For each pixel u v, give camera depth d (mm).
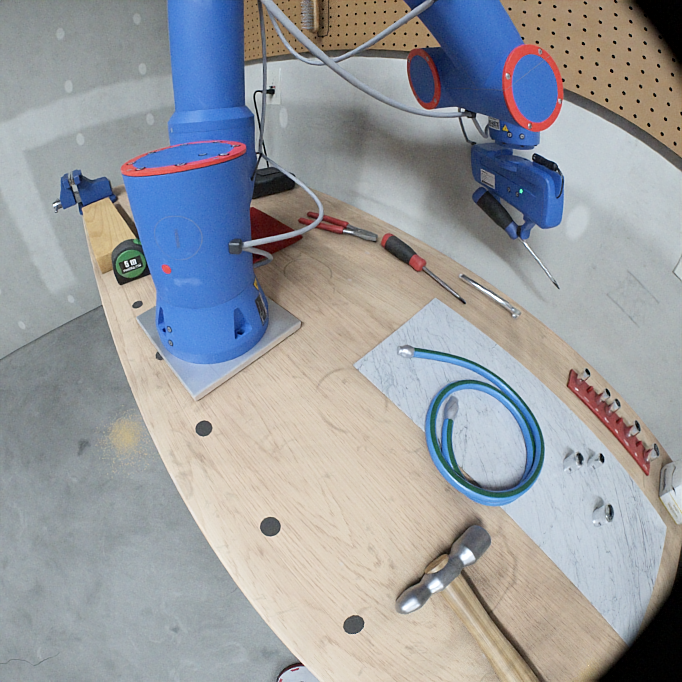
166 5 831
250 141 313
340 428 274
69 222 1334
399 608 134
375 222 601
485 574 143
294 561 185
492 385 288
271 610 154
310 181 793
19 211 1102
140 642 517
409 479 228
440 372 310
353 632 133
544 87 104
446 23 109
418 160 485
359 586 163
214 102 260
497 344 334
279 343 358
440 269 470
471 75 142
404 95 423
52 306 1536
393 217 615
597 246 240
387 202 608
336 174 697
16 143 892
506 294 442
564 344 323
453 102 210
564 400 253
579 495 157
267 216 562
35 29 572
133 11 783
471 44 113
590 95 132
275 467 249
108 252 471
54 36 660
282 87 670
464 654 90
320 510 217
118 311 410
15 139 876
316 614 149
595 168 193
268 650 533
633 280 191
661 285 139
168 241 227
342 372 323
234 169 209
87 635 490
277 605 157
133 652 481
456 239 498
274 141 829
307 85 601
